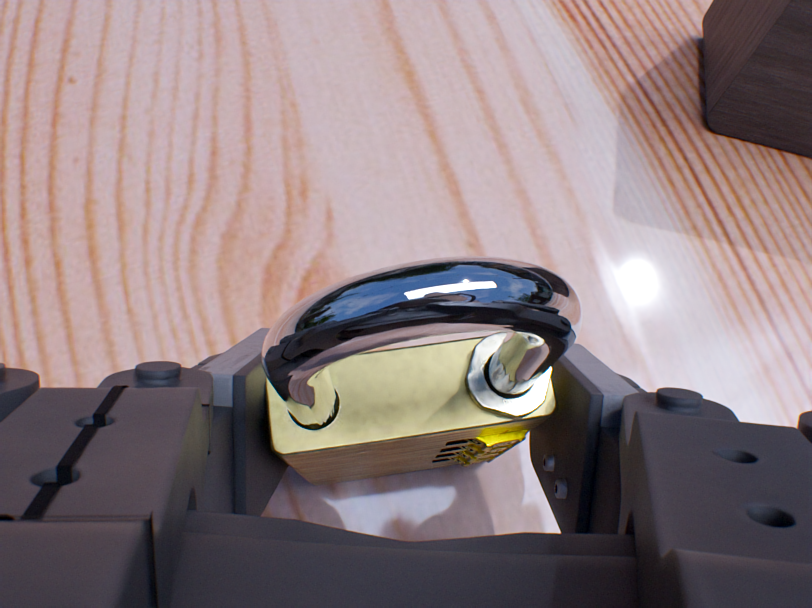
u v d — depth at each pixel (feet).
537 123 0.548
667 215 0.522
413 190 0.517
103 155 0.516
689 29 0.602
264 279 0.483
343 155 0.526
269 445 0.294
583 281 0.496
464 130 0.541
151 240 0.491
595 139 0.545
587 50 0.582
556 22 0.593
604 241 0.510
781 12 0.417
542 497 0.436
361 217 0.506
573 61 0.576
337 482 0.427
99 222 0.494
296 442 0.273
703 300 0.496
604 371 0.285
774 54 0.453
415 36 0.577
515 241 0.505
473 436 0.303
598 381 0.265
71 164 0.512
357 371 0.285
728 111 0.524
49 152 0.515
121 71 0.549
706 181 0.537
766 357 0.481
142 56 0.556
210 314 0.471
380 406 0.280
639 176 0.534
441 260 0.169
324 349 0.174
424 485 0.435
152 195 0.505
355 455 0.302
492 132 0.542
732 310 0.494
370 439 0.275
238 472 0.253
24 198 0.499
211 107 0.538
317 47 0.567
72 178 0.507
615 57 0.581
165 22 0.571
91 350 0.457
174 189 0.508
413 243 0.500
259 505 0.278
